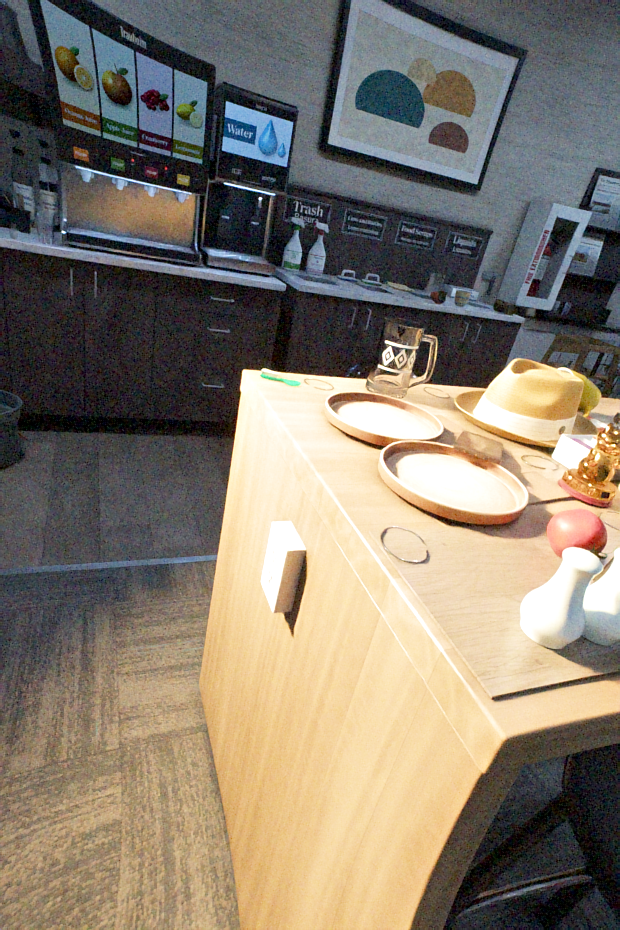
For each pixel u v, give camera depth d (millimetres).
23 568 1686
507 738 370
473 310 3059
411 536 576
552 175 3463
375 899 541
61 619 1534
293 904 752
